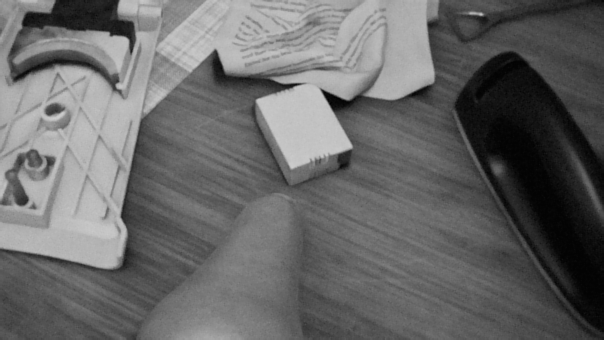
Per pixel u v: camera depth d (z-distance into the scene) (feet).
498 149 1.274
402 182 1.308
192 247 1.245
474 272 1.215
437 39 1.483
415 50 1.436
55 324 1.173
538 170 1.265
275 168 1.326
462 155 1.337
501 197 1.259
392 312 1.180
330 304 1.189
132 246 1.246
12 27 1.454
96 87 1.404
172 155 1.342
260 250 1.083
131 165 1.331
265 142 1.355
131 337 1.162
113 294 1.200
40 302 1.193
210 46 1.471
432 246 1.242
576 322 1.166
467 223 1.264
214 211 1.281
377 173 1.318
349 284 1.207
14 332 1.166
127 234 1.206
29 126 1.354
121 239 1.186
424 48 1.425
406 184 1.306
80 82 1.410
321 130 1.296
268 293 1.009
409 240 1.248
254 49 1.371
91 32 1.397
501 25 1.503
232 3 1.523
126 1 1.456
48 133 1.345
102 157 1.316
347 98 1.355
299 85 1.423
